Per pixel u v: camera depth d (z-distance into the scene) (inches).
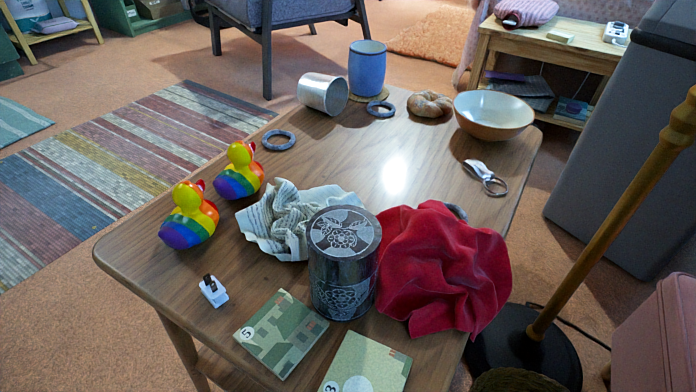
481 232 16.87
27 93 71.03
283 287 16.93
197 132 62.47
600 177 41.37
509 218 20.80
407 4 125.35
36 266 41.28
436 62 88.66
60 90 72.34
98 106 68.21
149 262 17.74
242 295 16.56
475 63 59.07
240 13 64.97
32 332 35.77
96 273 41.03
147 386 32.45
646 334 26.95
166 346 35.15
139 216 19.98
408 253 16.63
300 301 16.42
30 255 42.37
